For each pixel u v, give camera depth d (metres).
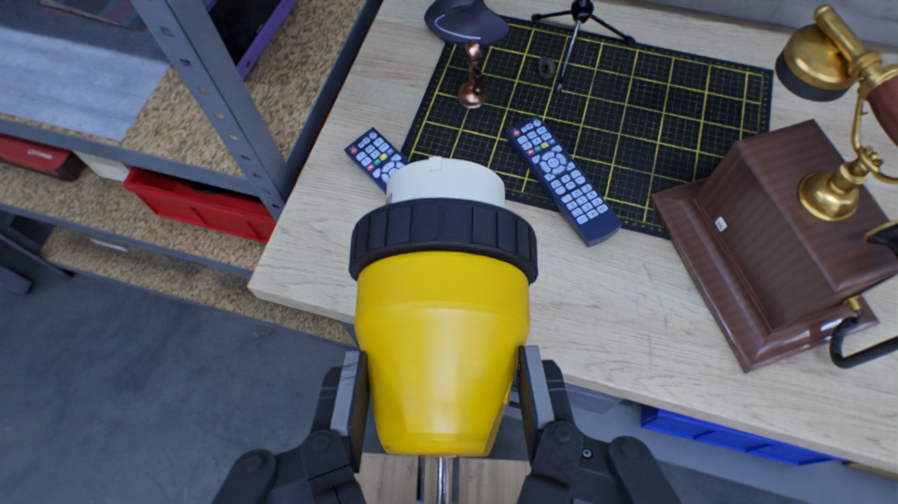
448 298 0.194
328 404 0.187
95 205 1.150
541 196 0.700
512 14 0.840
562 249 0.672
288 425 1.459
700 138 0.734
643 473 0.157
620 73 0.784
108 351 1.552
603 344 0.621
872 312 0.621
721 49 0.804
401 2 0.855
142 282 1.510
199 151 0.742
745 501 1.366
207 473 1.412
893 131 0.427
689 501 1.368
